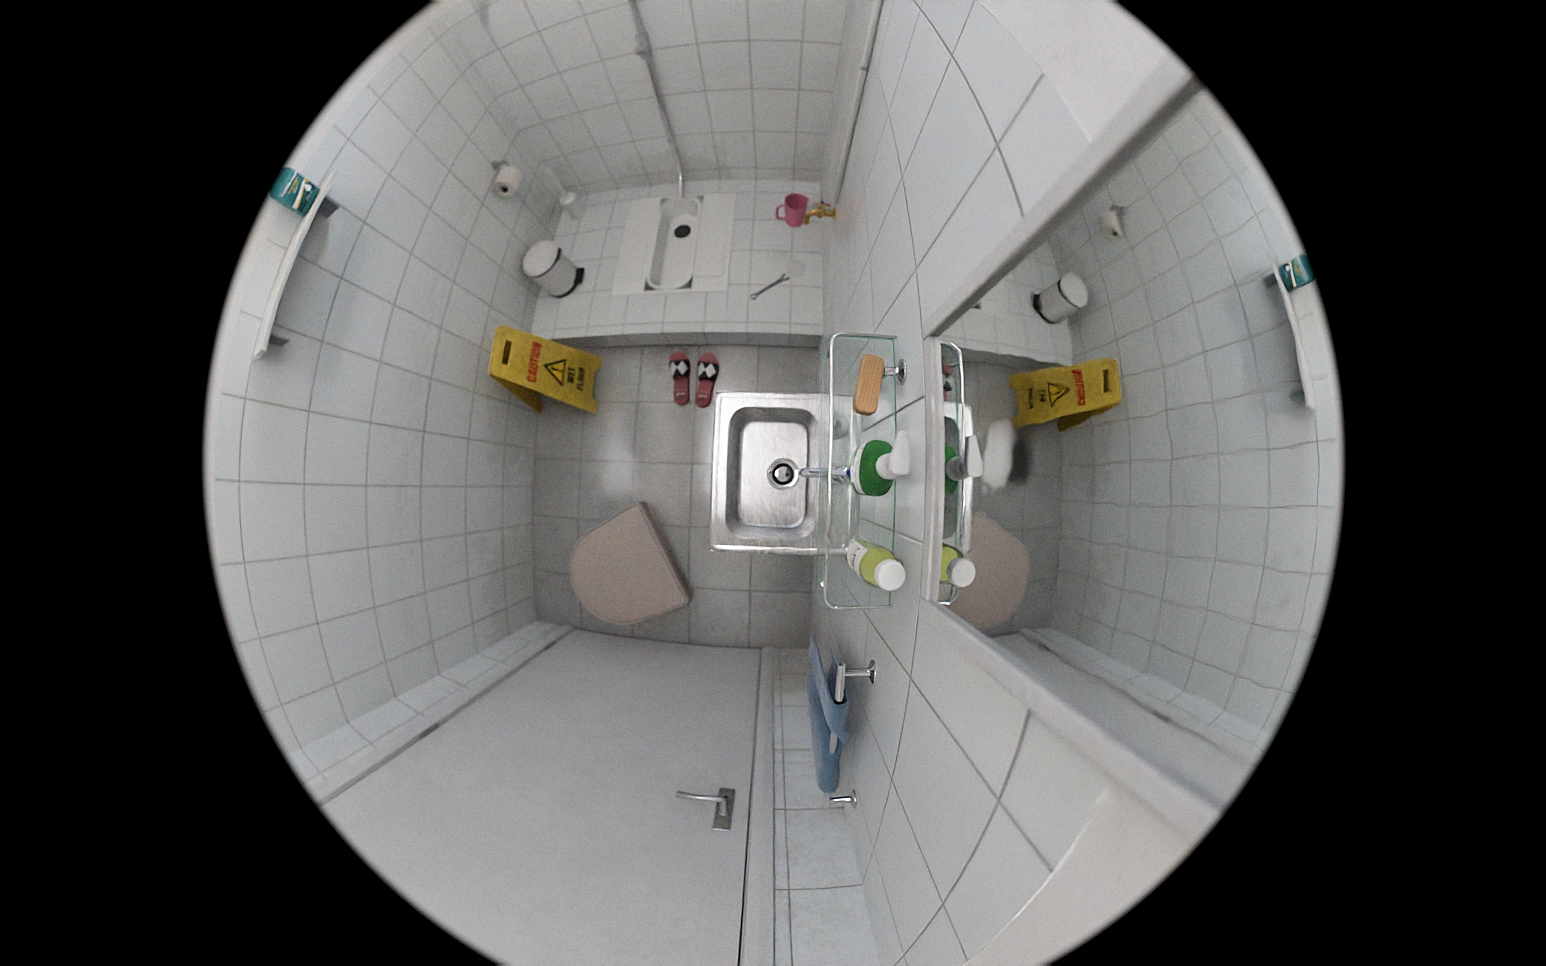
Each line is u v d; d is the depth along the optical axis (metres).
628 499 1.703
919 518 0.478
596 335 1.590
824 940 0.277
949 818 0.255
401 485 0.863
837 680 0.612
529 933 0.165
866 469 0.469
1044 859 0.113
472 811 0.420
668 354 1.746
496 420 1.394
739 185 1.642
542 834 0.447
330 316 0.490
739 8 0.651
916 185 0.440
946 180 0.347
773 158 1.484
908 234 0.497
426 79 0.409
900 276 0.550
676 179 1.617
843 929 0.301
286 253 0.241
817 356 1.747
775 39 0.802
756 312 1.595
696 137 1.329
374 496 0.740
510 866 0.317
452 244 0.938
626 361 1.744
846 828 0.590
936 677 0.370
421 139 0.569
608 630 1.663
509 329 1.175
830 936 0.286
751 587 1.681
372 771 0.330
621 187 1.630
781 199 1.636
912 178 0.451
